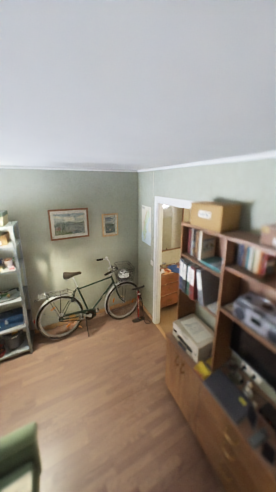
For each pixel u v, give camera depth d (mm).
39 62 330
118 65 338
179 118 619
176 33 265
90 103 502
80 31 262
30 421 1960
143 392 2233
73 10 230
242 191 1535
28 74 367
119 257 3533
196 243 1795
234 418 1332
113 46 291
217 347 1635
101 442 1803
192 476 1597
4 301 2478
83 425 1929
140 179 3279
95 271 3367
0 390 2250
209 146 1103
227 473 1442
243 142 989
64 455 1717
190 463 1671
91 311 3063
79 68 347
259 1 218
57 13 234
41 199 2738
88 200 3052
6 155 1510
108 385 2308
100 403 2121
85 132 798
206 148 1168
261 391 1527
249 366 1505
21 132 801
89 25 252
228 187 1654
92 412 2038
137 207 3491
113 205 3266
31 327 3050
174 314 3550
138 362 2604
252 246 1207
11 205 2585
